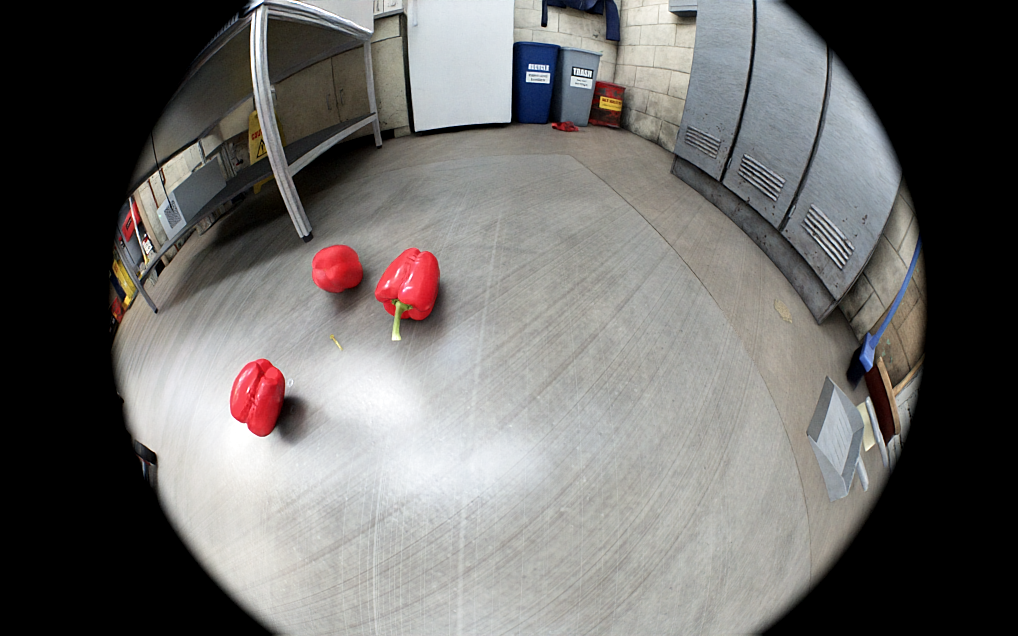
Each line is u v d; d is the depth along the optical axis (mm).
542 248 488
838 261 279
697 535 169
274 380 220
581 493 227
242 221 715
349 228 547
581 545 186
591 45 1239
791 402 263
